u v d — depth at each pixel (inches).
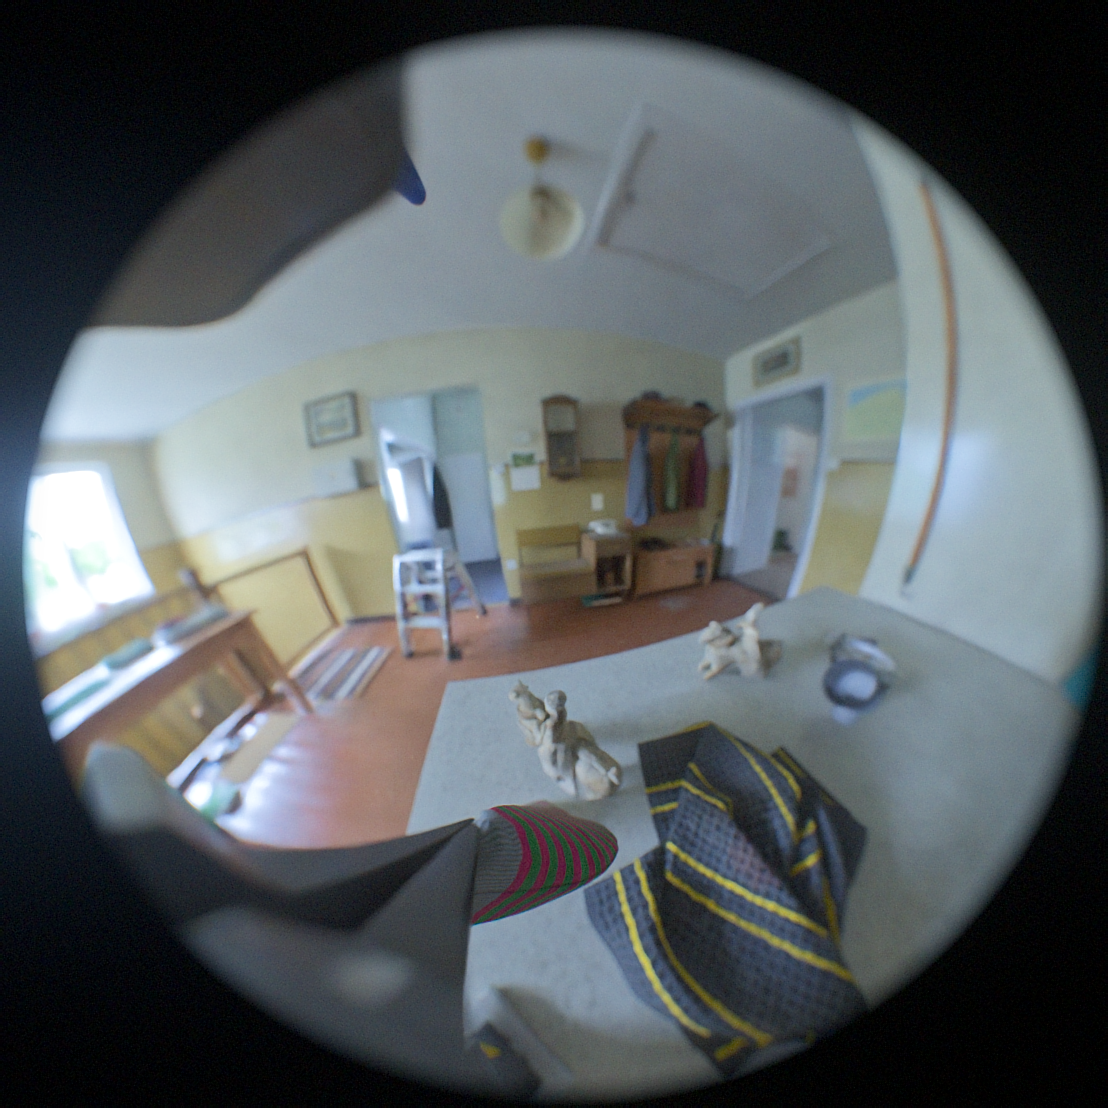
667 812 6.21
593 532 78.45
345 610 71.25
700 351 63.96
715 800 5.40
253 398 37.57
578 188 15.65
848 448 38.29
